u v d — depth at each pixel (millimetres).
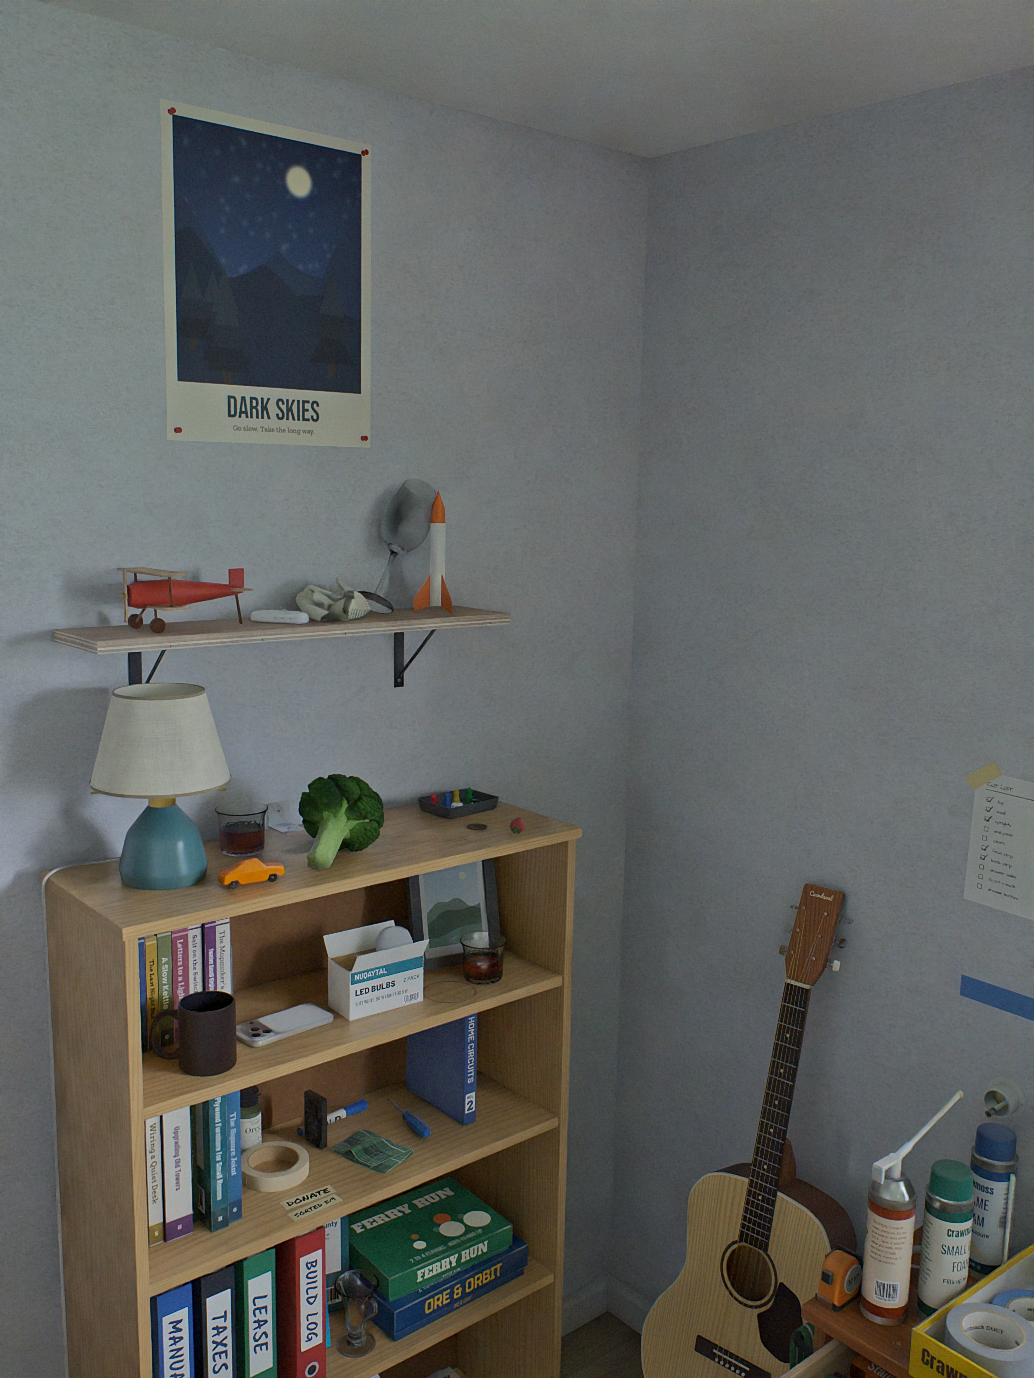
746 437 2296
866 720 2154
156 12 1699
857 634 2152
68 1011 1790
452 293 2162
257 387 1947
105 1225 1754
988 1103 2014
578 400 2382
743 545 2324
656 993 2604
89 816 1867
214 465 1920
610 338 2414
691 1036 2538
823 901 2204
